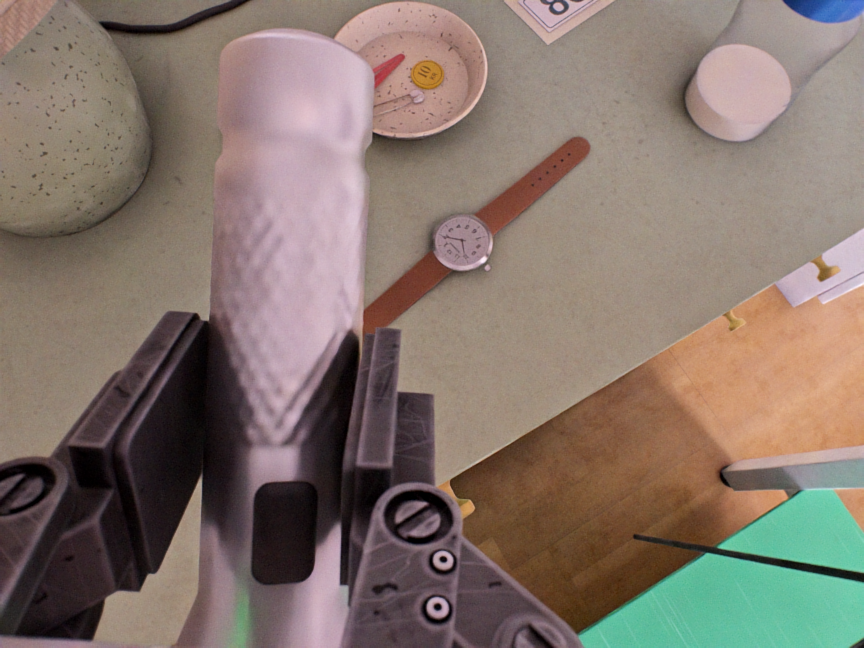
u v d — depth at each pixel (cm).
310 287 10.6
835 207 40.1
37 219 34.6
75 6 32.7
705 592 85.7
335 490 11.1
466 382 36.4
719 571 86.5
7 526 7.2
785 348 120.1
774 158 41.1
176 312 11.3
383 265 38.5
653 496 111.8
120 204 38.5
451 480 112.2
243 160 10.5
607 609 106.2
